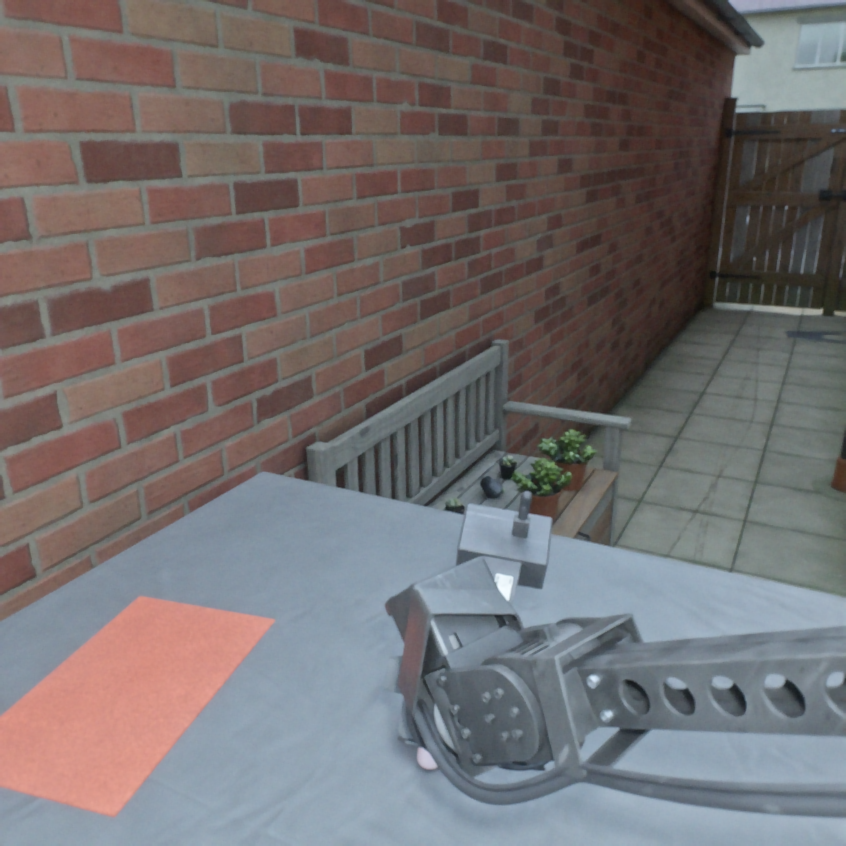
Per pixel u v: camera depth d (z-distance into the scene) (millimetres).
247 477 1685
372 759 851
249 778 829
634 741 400
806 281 7113
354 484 2008
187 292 1447
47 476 1234
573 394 3919
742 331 6602
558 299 3470
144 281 1352
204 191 1448
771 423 4454
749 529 3248
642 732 406
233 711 928
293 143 1659
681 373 5443
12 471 1178
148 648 1045
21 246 1138
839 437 4227
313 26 1662
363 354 2042
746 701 317
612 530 2812
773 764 834
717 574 1201
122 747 872
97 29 1198
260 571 1234
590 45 3353
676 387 5136
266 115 1570
